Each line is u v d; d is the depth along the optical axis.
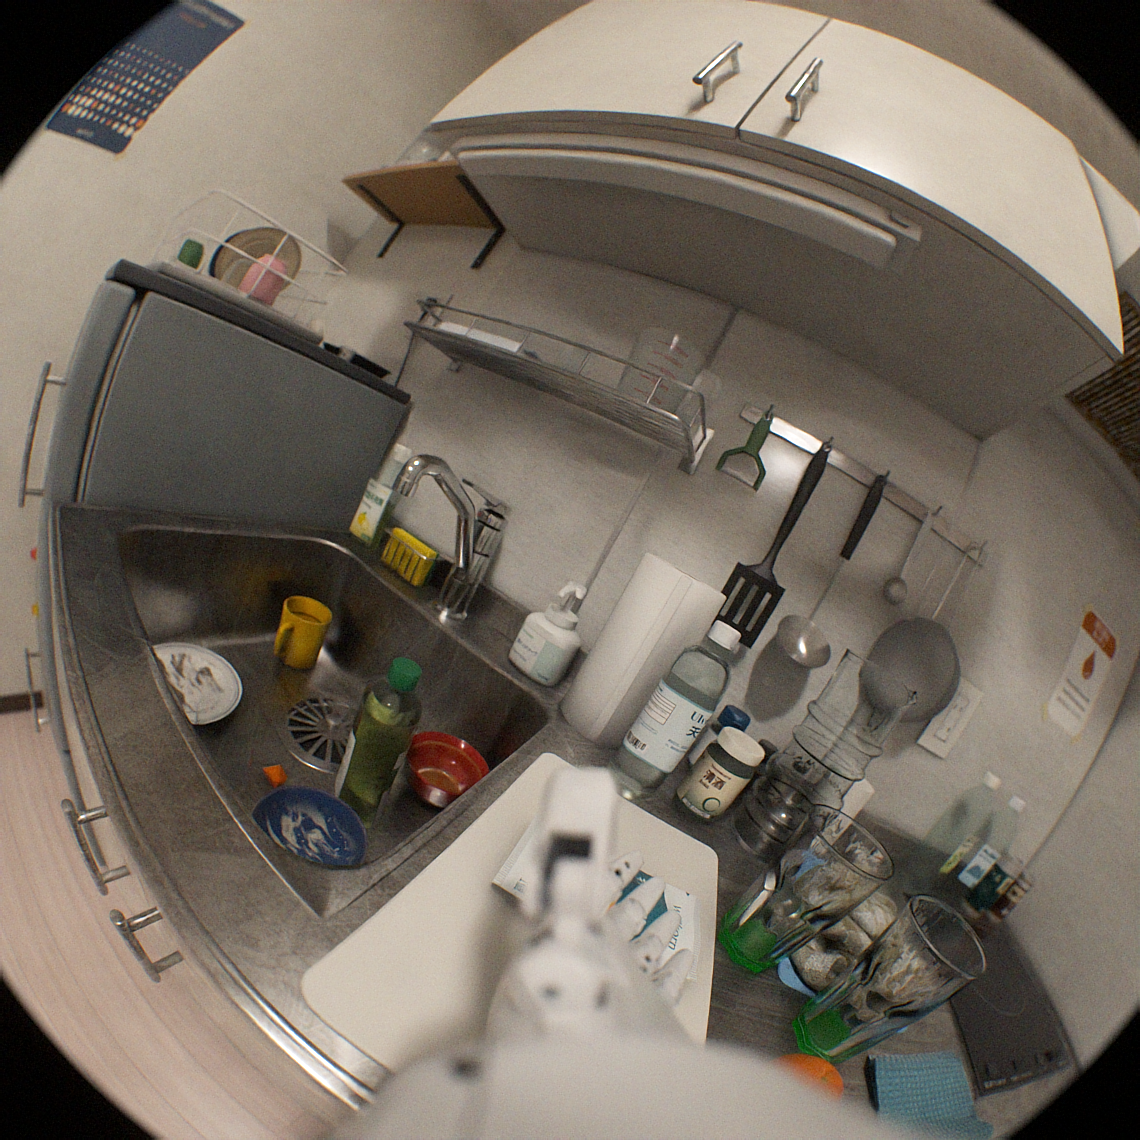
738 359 0.574
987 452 0.452
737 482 0.580
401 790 0.480
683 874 0.311
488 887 0.221
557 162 0.352
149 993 0.210
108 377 0.245
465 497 0.514
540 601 0.670
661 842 0.345
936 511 0.450
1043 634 0.417
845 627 0.534
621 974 0.075
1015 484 0.435
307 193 0.624
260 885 0.144
